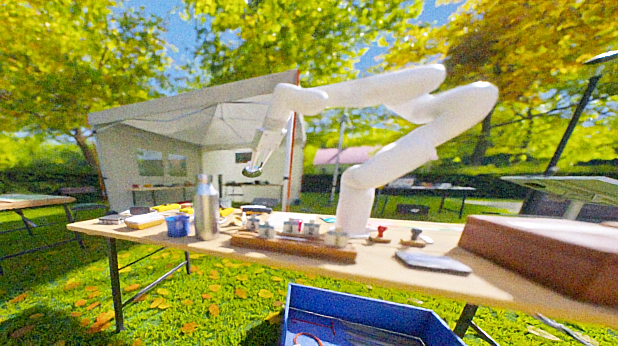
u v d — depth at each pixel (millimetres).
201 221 536
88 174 5229
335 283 1288
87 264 1575
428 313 761
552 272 310
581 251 281
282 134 607
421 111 501
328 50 7868
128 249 1903
